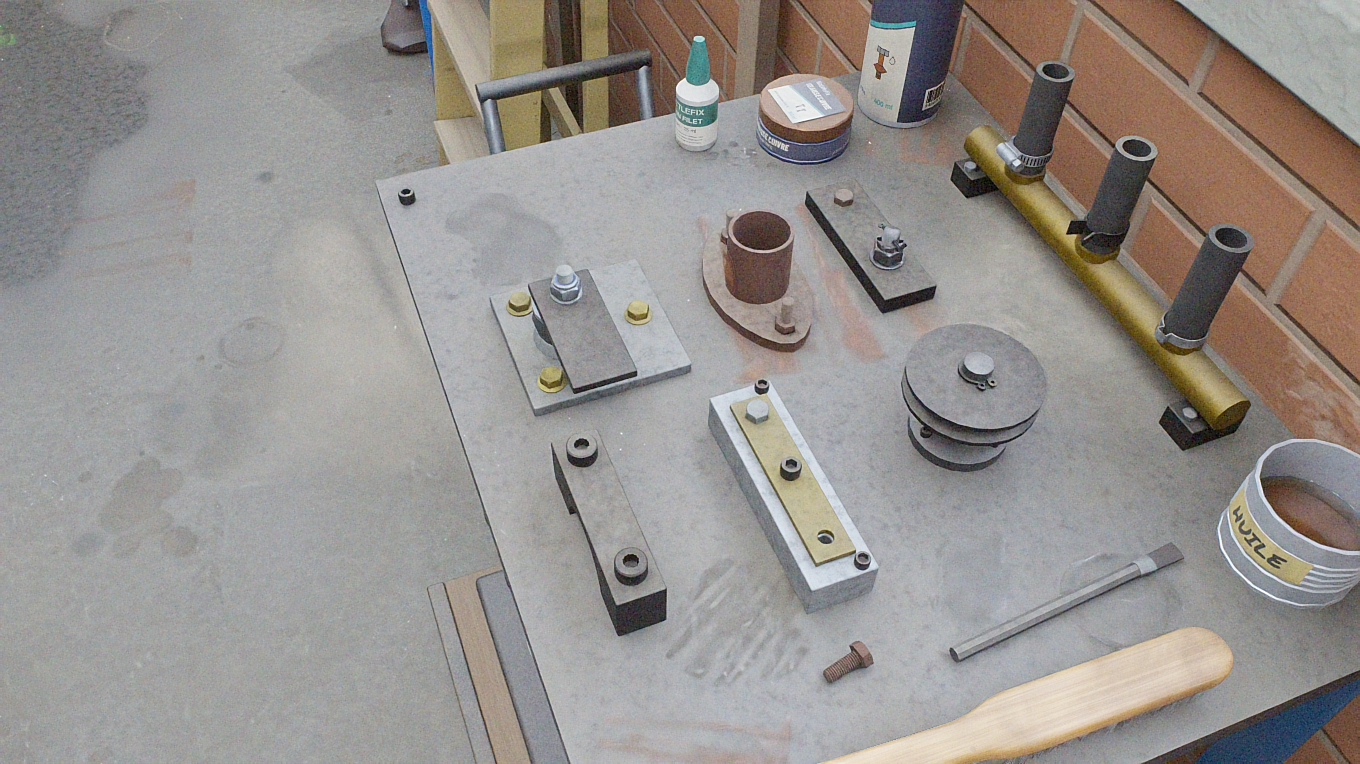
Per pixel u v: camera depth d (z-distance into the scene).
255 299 2.029
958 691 0.567
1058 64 0.717
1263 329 0.681
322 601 1.629
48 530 1.703
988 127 0.805
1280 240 0.650
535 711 1.420
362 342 1.963
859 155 0.850
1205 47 0.663
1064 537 0.628
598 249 0.778
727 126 0.872
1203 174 0.692
